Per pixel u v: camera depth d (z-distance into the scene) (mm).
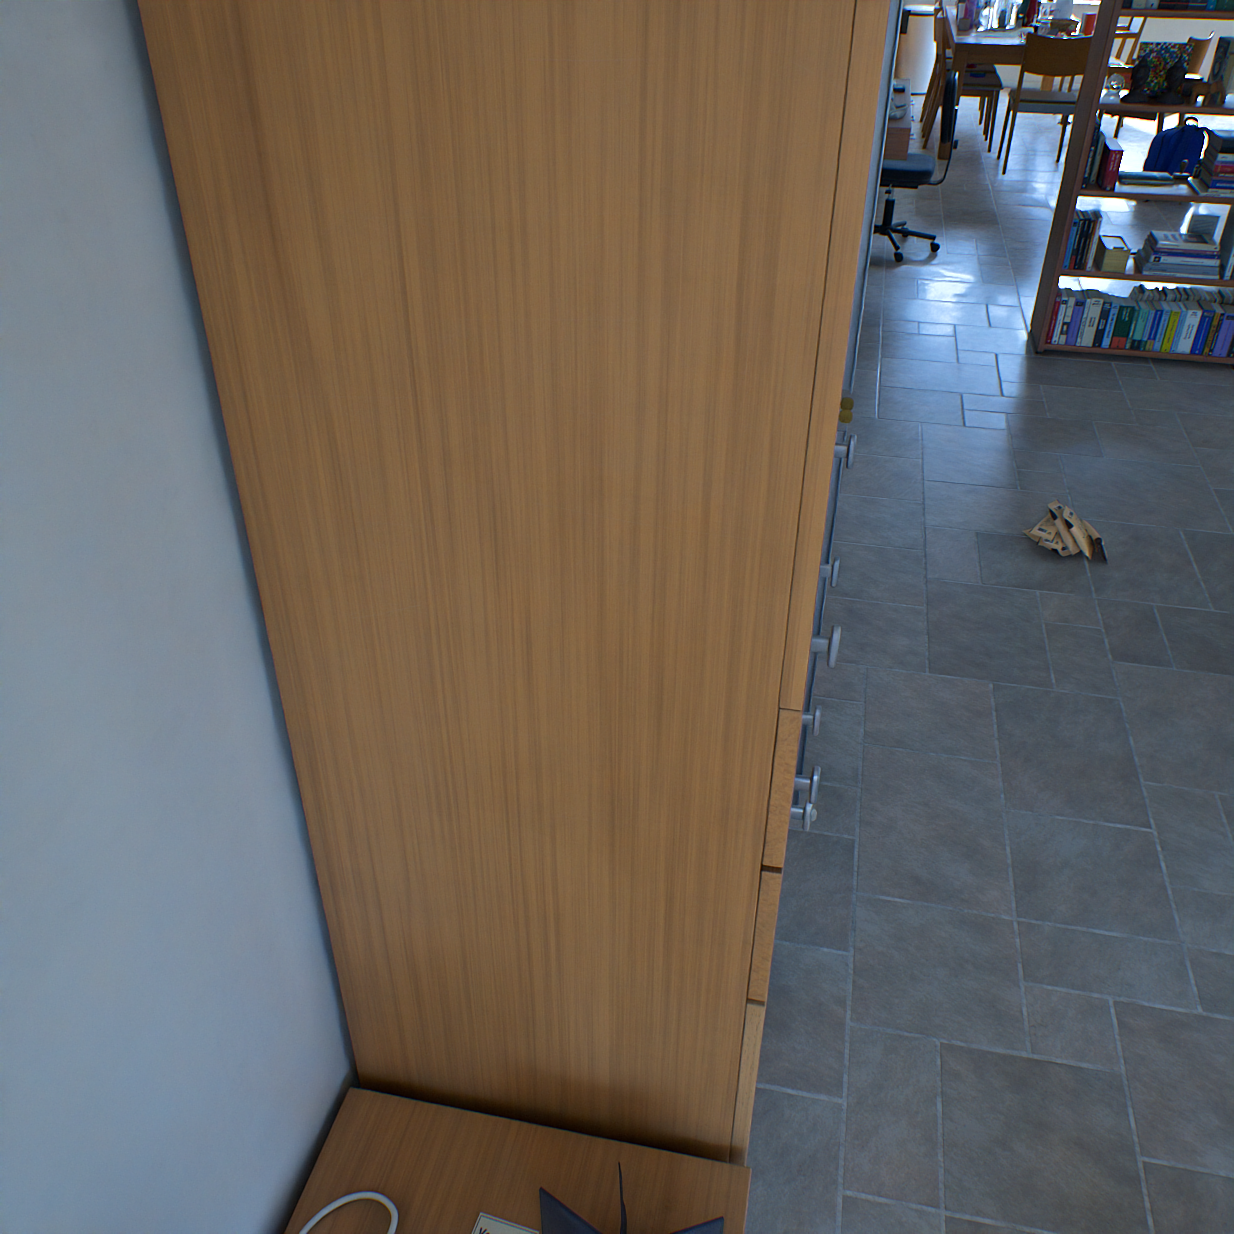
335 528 813
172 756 793
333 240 693
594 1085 1128
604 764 886
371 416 756
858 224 624
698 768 868
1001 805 2626
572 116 624
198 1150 901
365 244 690
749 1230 1814
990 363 4892
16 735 632
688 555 764
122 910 755
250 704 897
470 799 939
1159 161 7111
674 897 953
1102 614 3286
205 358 773
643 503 749
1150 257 4684
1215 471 4051
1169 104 4370
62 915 692
